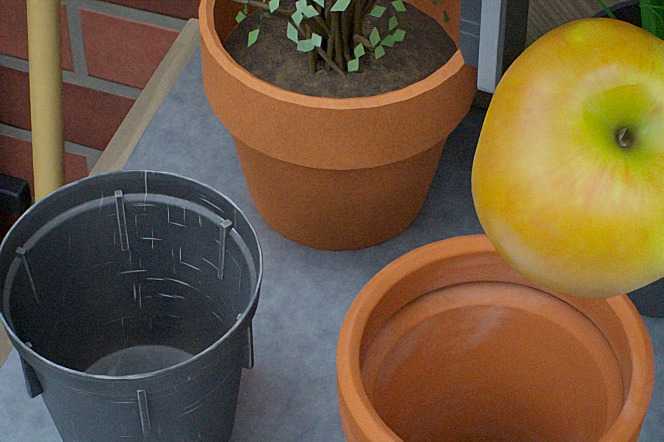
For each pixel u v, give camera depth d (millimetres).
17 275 577
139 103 756
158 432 565
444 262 554
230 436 621
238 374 585
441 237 695
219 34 669
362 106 604
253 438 620
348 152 620
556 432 579
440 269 556
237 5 679
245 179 719
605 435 499
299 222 675
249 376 642
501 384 587
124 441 567
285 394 635
